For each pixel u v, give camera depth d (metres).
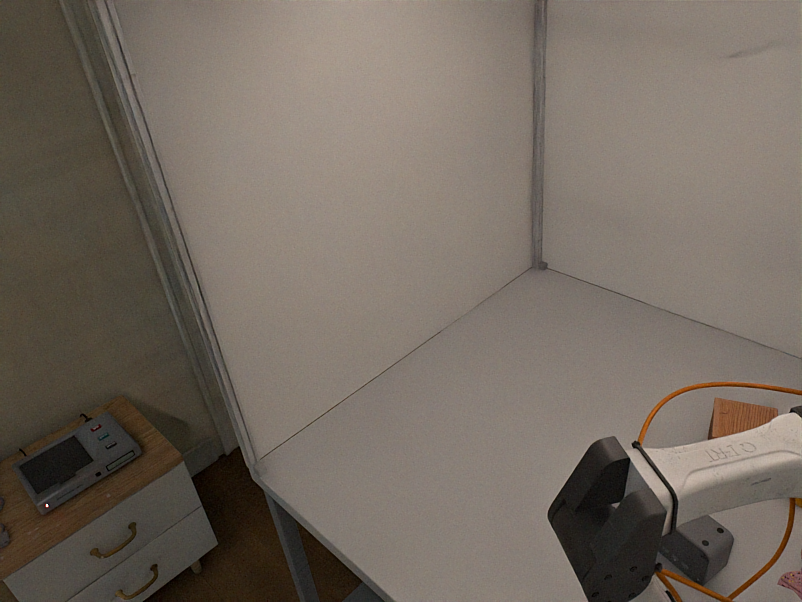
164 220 0.922
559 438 1.200
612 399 1.274
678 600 0.610
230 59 0.916
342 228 1.182
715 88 1.204
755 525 1.009
